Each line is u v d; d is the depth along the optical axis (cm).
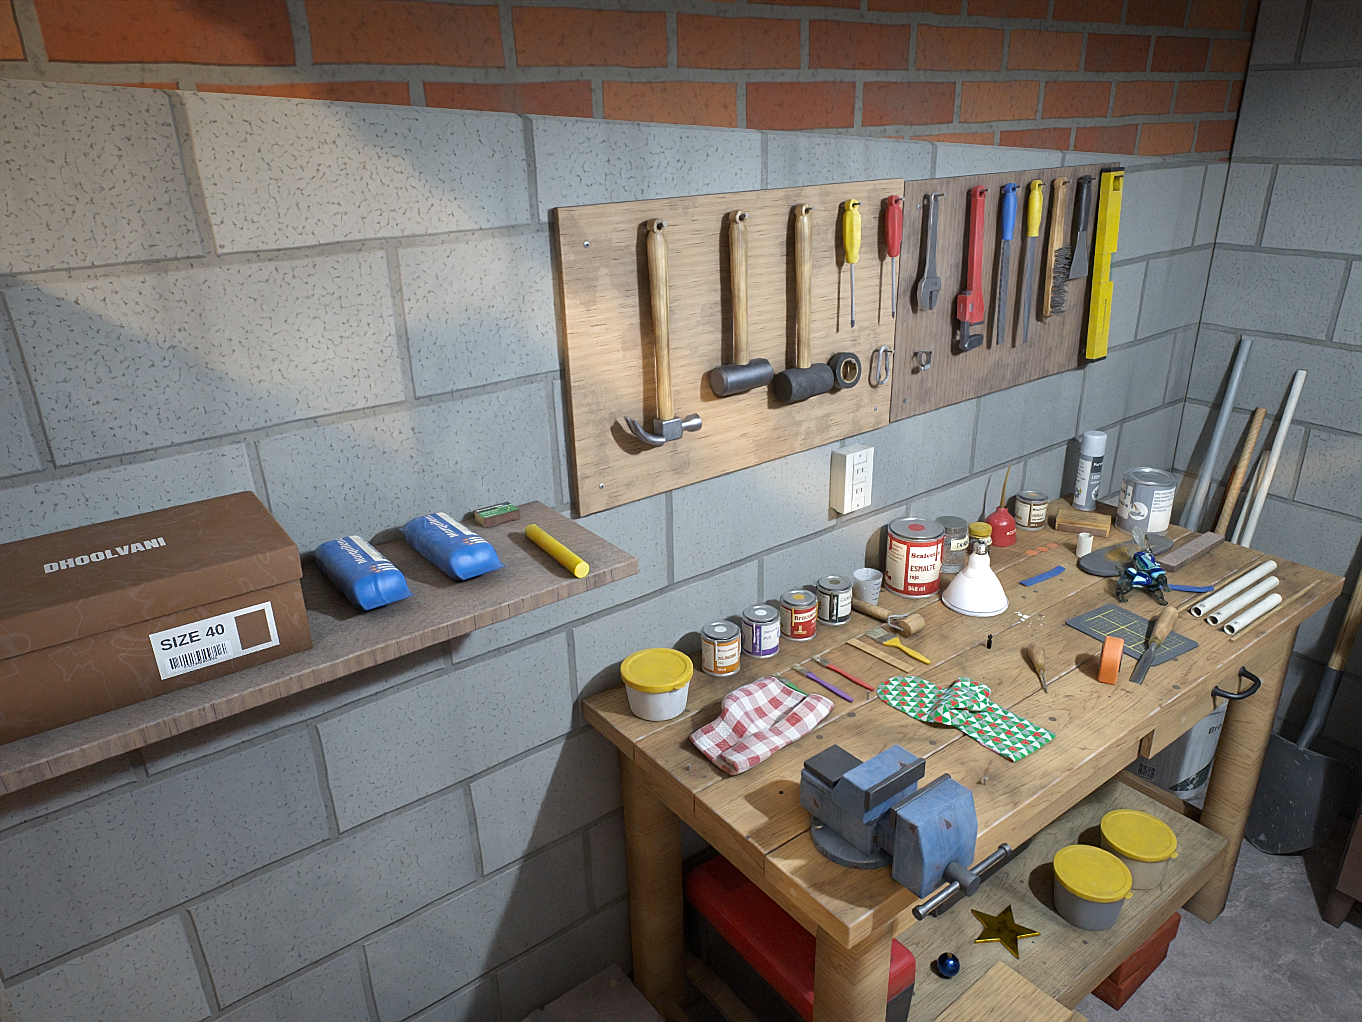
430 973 152.6
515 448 132.9
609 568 116.1
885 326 169.5
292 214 106.3
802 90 145.8
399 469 123.3
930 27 158.1
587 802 162.5
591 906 171.1
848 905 112.5
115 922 118.4
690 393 146.8
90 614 86.0
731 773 134.4
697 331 143.9
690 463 151.1
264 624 96.1
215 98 98.5
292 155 104.5
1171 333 238.0
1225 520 242.3
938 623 173.4
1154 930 194.1
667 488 149.8
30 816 108.6
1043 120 183.4
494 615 107.8
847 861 117.8
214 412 107.6
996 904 191.2
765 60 140.0
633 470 144.5
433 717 138.1
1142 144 206.6
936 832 108.0
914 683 155.1
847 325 163.5
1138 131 204.1
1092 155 194.9
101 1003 120.5
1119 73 193.7
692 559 160.3
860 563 188.8
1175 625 170.7
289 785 127.3
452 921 152.1
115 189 95.6
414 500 125.9
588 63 123.3
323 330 112.1
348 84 106.7
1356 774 242.4
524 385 130.7
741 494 162.7
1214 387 245.8
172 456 106.3
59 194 93.0
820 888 115.1
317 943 137.7
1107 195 194.7
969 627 171.8
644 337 138.3
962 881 108.4
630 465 143.9
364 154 109.0
